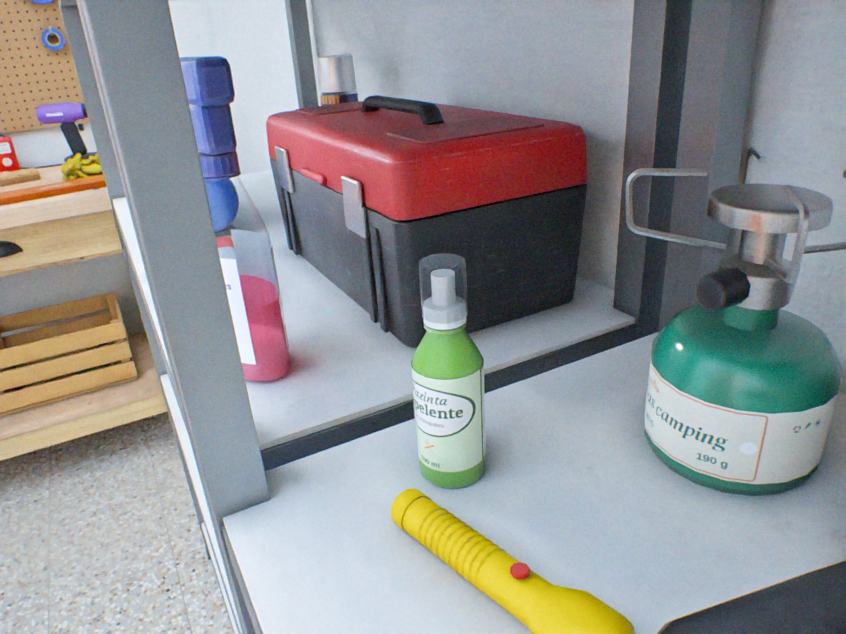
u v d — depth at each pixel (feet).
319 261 2.487
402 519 1.177
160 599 4.957
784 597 0.646
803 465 1.215
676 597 1.039
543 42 2.307
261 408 1.650
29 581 5.192
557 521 1.216
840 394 1.541
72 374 6.708
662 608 1.022
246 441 1.246
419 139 1.761
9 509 6.036
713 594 1.039
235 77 6.673
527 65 2.420
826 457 1.332
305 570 1.143
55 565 5.343
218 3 6.542
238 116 6.998
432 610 1.048
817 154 1.531
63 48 6.418
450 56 2.883
